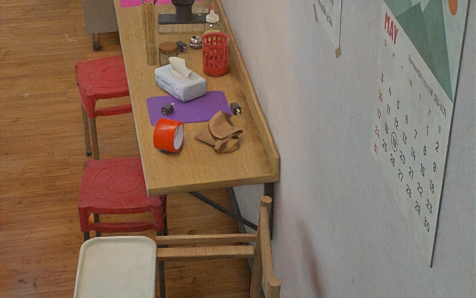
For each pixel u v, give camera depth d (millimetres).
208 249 2763
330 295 2490
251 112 3271
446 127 1540
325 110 2333
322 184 2446
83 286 2624
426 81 1608
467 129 1465
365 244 2105
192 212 4070
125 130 4577
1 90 4873
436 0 1524
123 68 4114
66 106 4750
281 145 2924
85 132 4329
